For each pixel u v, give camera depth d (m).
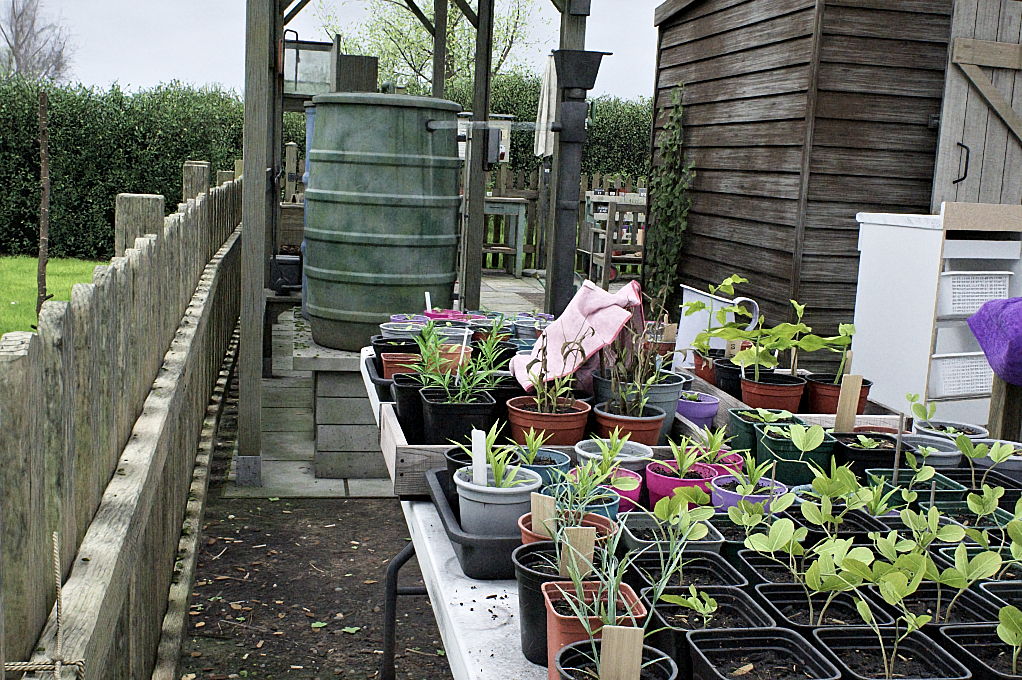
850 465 1.332
